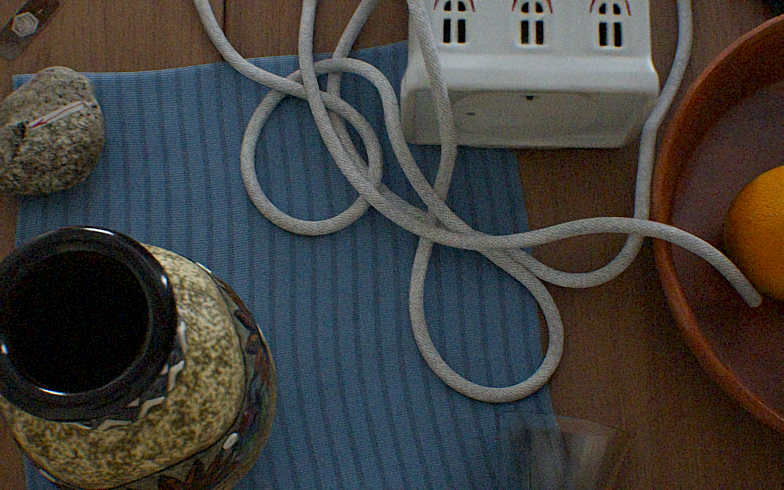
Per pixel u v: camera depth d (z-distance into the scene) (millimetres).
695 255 725
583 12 669
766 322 713
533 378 702
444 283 726
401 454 698
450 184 744
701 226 730
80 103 715
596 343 717
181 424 537
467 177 745
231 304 579
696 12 778
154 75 763
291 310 721
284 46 770
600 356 715
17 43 768
